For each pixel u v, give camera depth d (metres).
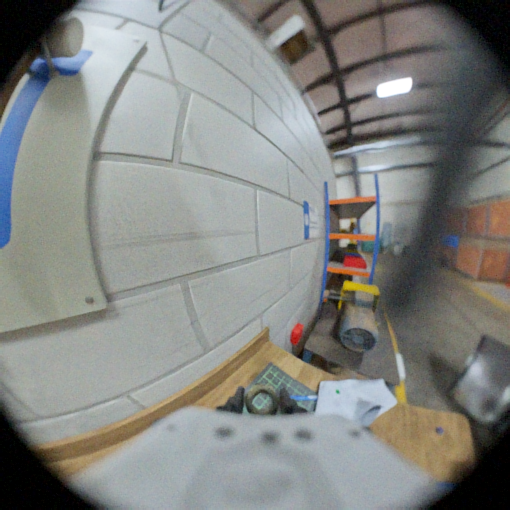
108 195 0.079
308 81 2.087
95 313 0.066
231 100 0.182
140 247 0.121
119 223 0.096
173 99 0.098
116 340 0.081
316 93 2.526
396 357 0.241
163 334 0.141
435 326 0.538
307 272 0.680
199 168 0.174
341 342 0.431
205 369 0.197
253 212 0.292
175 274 0.163
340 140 4.987
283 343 0.542
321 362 0.692
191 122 0.137
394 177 3.800
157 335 0.133
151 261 0.134
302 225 0.554
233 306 0.264
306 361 0.456
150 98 0.071
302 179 0.535
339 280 1.501
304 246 0.595
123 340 0.089
